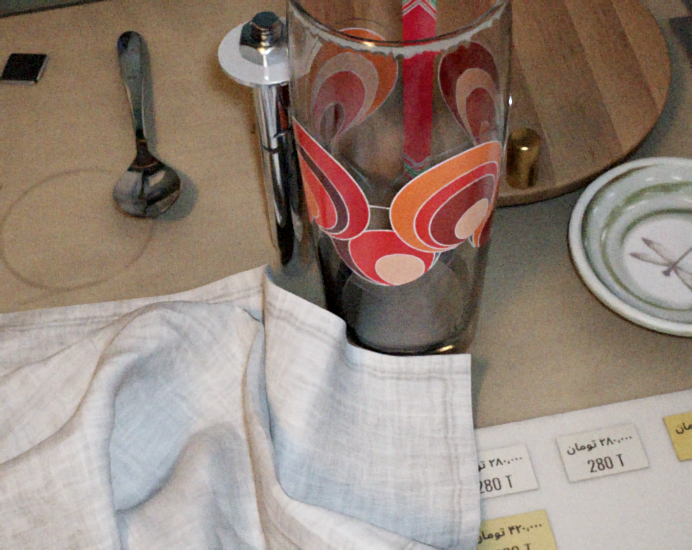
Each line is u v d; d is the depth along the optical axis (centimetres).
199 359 47.0
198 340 46.6
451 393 46.6
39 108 59.5
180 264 52.5
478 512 43.4
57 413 46.2
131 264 52.7
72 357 46.8
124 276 52.3
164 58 61.3
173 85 60.0
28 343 49.9
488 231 43.0
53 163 56.9
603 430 45.8
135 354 43.3
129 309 50.8
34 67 61.1
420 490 44.6
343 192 39.3
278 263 51.8
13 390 46.7
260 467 40.9
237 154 56.6
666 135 56.0
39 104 59.7
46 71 61.3
